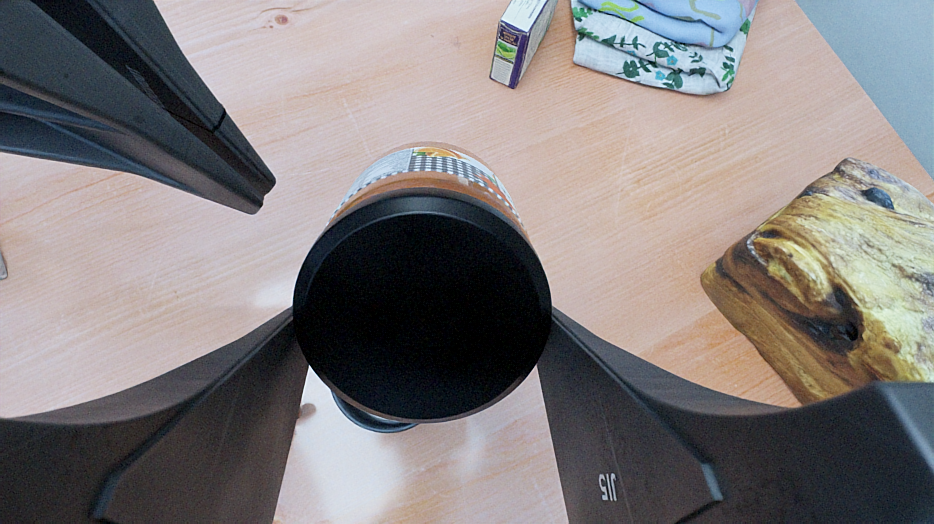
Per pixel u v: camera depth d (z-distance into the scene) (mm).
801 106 493
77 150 115
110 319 385
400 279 122
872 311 296
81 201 408
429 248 119
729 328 424
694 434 70
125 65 98
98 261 396
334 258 119
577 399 116
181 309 391
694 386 89
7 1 73
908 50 542
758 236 347
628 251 436
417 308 125
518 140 457
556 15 498
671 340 417
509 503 373
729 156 470
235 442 95
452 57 475
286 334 123
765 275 342
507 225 120
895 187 326
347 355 129
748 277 361
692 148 469
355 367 131
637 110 476
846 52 601
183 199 416
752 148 475
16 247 394
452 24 485
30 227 399
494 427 387
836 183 335
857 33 581
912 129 570
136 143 106
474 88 468
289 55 461
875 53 573
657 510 79
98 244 400
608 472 99
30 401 365
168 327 387
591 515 109
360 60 466
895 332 291
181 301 393
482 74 473
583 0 468
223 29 463
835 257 308
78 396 368
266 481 115
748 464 59
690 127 476
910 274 298
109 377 374
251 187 122
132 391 81
